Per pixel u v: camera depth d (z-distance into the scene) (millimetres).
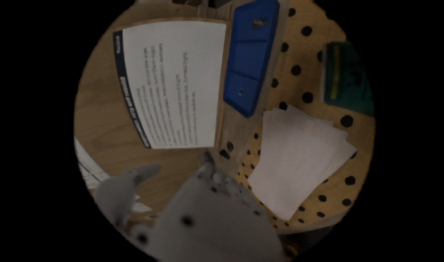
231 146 332
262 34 145
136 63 189
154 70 214
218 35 200
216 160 516
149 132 320
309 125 122
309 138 124
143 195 556
